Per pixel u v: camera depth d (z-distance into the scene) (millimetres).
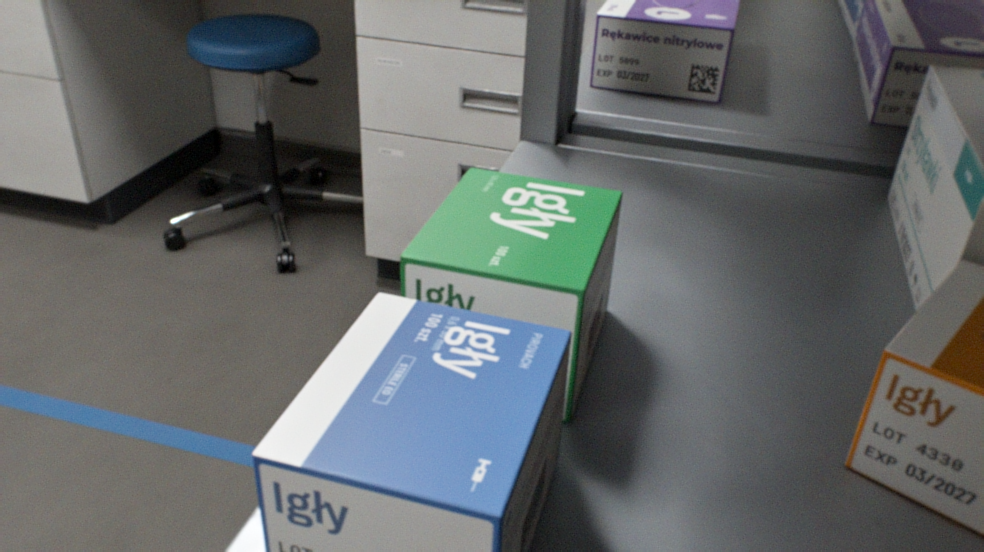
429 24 1777
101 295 2100
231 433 1694
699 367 442
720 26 765
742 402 419
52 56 2095
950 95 524
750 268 533
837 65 915
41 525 1481
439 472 272
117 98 2334
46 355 1888
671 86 802
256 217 2485
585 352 410
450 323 344
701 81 792
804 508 360
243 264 2254
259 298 2116
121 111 2358
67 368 1851
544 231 405
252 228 2426
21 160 2291
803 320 484
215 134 2864
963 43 741
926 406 347
